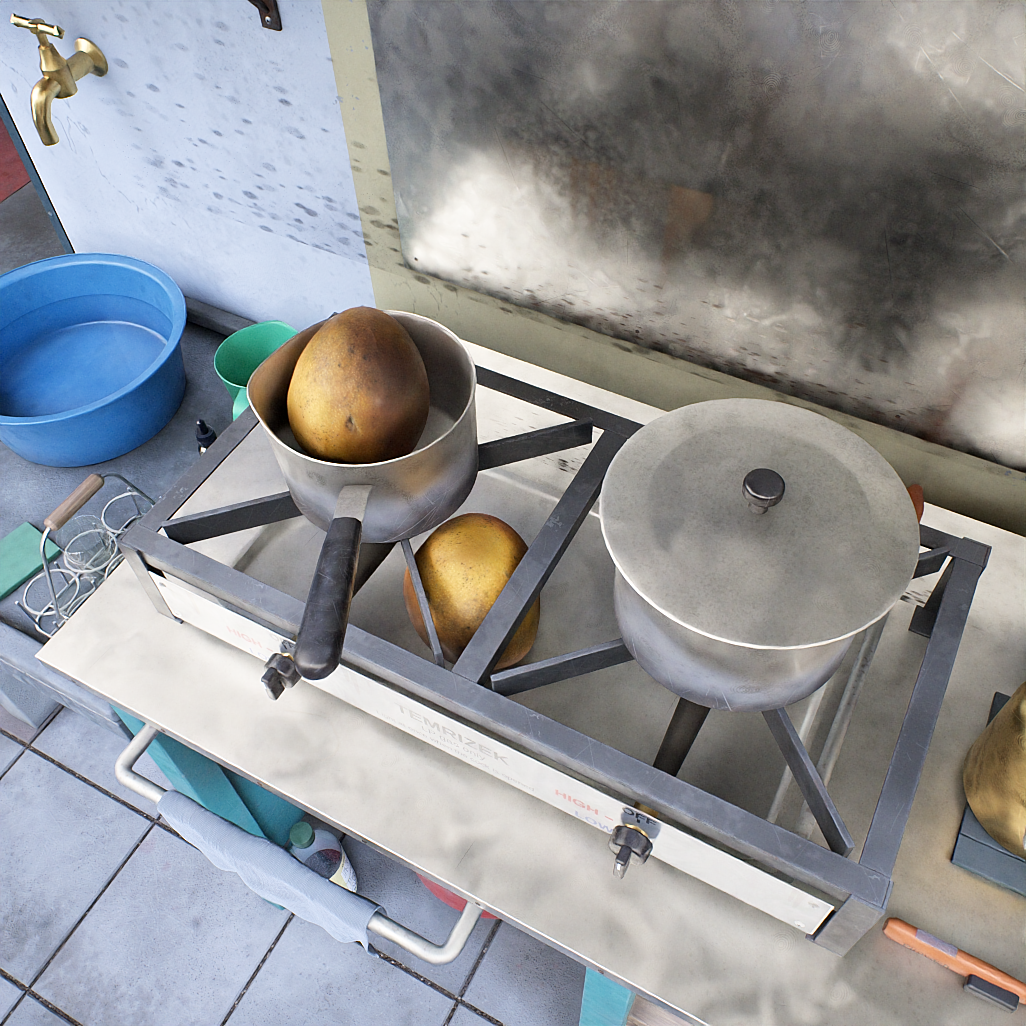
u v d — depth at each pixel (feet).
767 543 2.161
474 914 2.709
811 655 2.183
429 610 2.602
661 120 2.954
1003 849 2.574
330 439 2.590
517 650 2.793
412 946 2.661
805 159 2.823
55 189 4.842
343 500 2.382
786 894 2.308
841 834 2.210
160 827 5.452
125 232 4.820
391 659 2.559
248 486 3.436
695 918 2.514
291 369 2.781
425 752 2.811
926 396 3.219
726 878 2.418
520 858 2.619
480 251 3.720
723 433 2.365
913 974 2.419
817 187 2.868
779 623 2.044
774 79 2.697
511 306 3.880
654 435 2.376
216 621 2.883
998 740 2.458
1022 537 3.215
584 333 3.793
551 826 2.670
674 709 2.869
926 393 3.210
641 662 2.432
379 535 2.694
